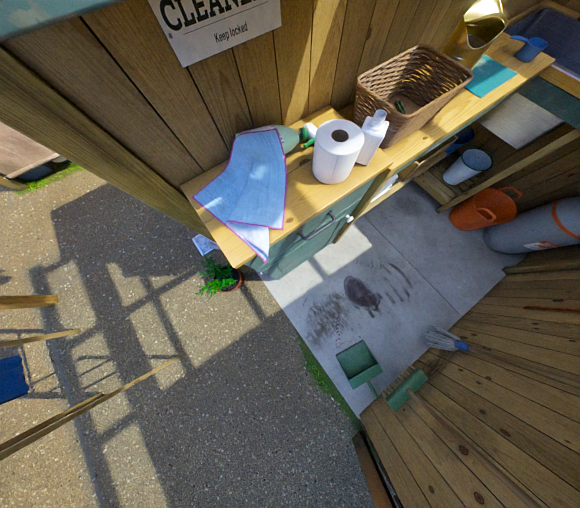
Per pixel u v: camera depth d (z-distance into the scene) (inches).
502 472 18.68
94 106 10.13
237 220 15.16
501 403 26.14
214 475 38.00
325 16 13.35
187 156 15.70
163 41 9.71
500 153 47.65
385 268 50.76
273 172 17.03
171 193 17.29
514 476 19.90
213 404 41.74
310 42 14.18
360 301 48.11
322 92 18.82
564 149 39.03
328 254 52.15
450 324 46.22
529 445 21.11
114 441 39.87
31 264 52.30
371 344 45.01
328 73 17.41
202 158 16.70
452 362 37.01
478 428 25.36
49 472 38.40
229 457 38.86
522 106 30.60
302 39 13.66
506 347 32.64
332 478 37.68
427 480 24.09
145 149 13.34
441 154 42.52
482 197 50.66
